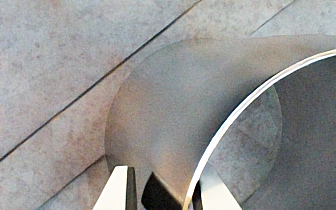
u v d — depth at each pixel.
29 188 0.308
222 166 0.338
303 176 0.324
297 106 0.324
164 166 0.224
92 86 0.310
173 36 0.315
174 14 0.317
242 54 0.235
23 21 0.298
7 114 0.303
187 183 0.210
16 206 0.308
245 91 0.212
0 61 0.298
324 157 0.316
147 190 0.232
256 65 0.221
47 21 0.301
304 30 0.338
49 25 0.301
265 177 0.346
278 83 0.328
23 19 0.298
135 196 0.231
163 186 0.221
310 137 0.322
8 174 0.304
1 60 0.298
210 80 0.230
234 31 0.324
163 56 0.304
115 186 0.224
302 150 0.326
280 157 0.339
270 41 0.238
